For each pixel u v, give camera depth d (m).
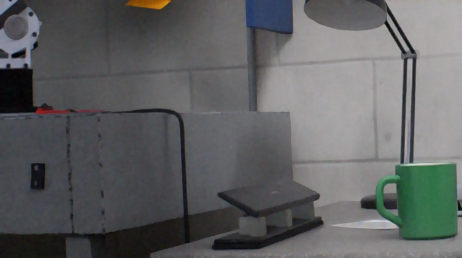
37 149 1.327
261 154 1.839
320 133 2.083
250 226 1.304
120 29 2.186
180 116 1.467
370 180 2.059
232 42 2.128
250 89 2.091
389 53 2.056
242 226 1.306
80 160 1.313
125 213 1.360
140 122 1.415
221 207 1.662
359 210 1.781
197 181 1.581
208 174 1.621
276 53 2.107
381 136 2.056
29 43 1.654
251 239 1.279
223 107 2.130
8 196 1.337
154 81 2.165
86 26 2.204
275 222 1.411
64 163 1.318
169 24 2.160
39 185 1.316
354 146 2.068
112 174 1.333
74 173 1.314
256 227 1.303
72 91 2.209
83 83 2.203
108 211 1.317
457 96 2.025
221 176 1.669
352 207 1.848
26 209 1.330
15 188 1.334
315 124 2.086
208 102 2.137
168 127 1.497
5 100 1.626
